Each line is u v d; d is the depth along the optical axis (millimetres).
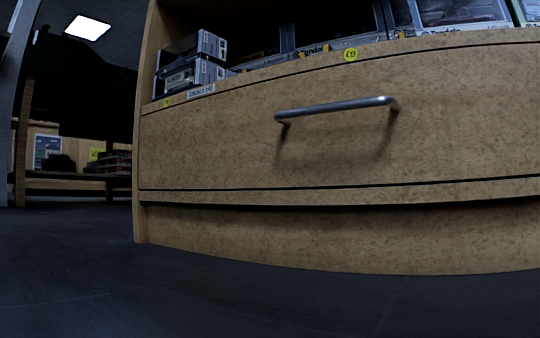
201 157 442
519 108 218
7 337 110
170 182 479
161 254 442
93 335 154
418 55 282
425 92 278
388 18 473
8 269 240
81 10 3078
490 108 237
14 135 3772
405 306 209
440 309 188
